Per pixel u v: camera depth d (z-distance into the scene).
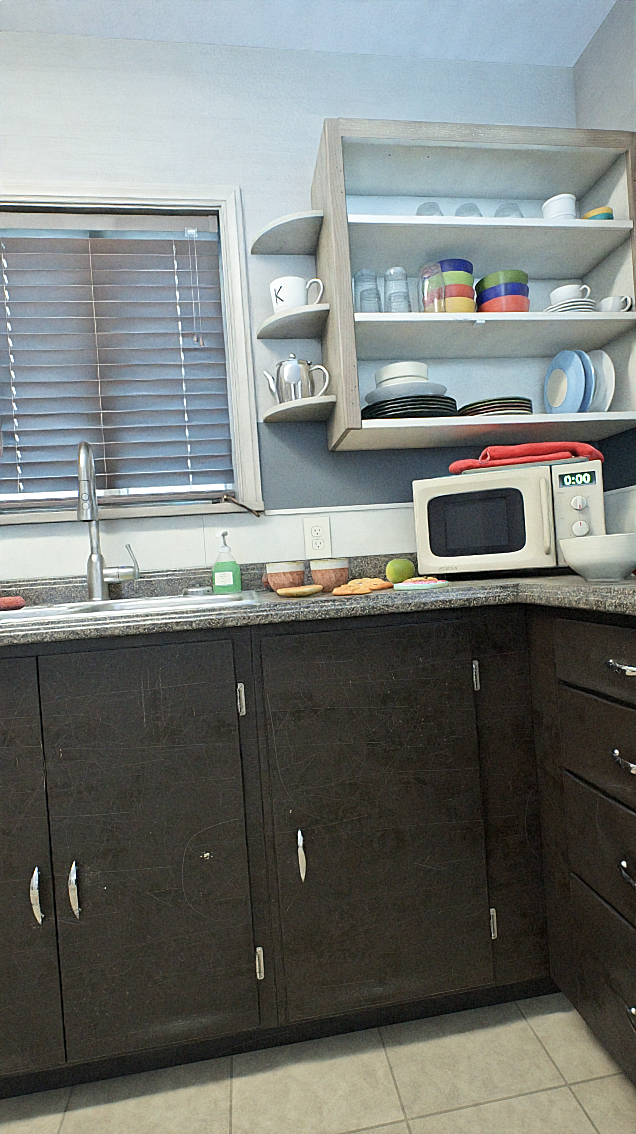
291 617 1.073
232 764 1.081
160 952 1.061
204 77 1.679
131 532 1.639
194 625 1.047
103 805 1.047
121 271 1.677
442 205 1.760
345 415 1.445
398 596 1.112
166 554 1.653
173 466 1.716
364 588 1.168
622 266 1.653
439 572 1.445
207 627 1.052
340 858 1.111
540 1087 1.043
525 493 1.377
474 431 1.582
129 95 1.648
